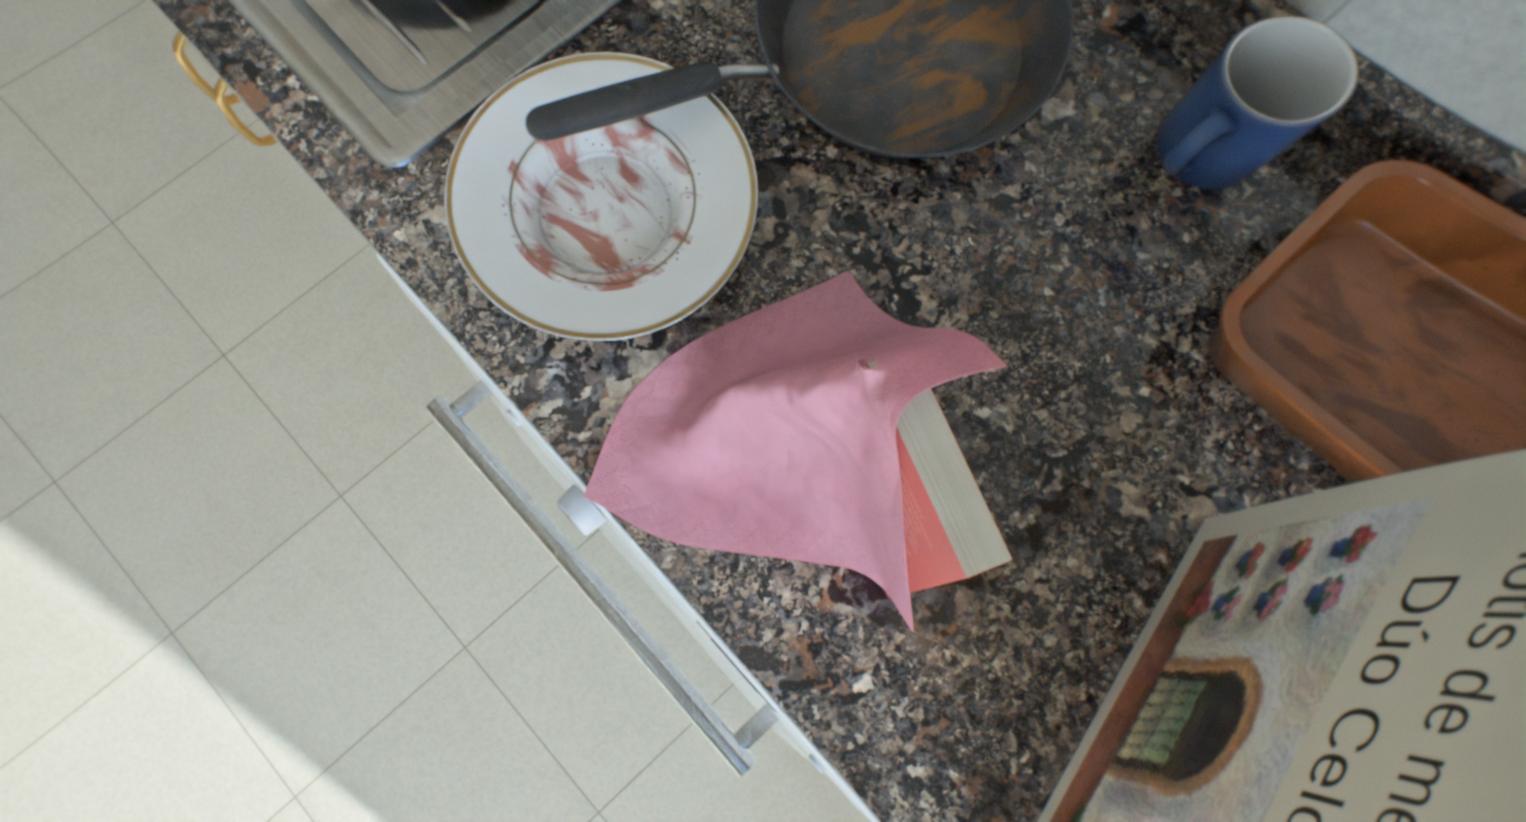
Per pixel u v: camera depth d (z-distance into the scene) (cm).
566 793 147.7
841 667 65.2
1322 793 41.2
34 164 173.6
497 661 152.5
